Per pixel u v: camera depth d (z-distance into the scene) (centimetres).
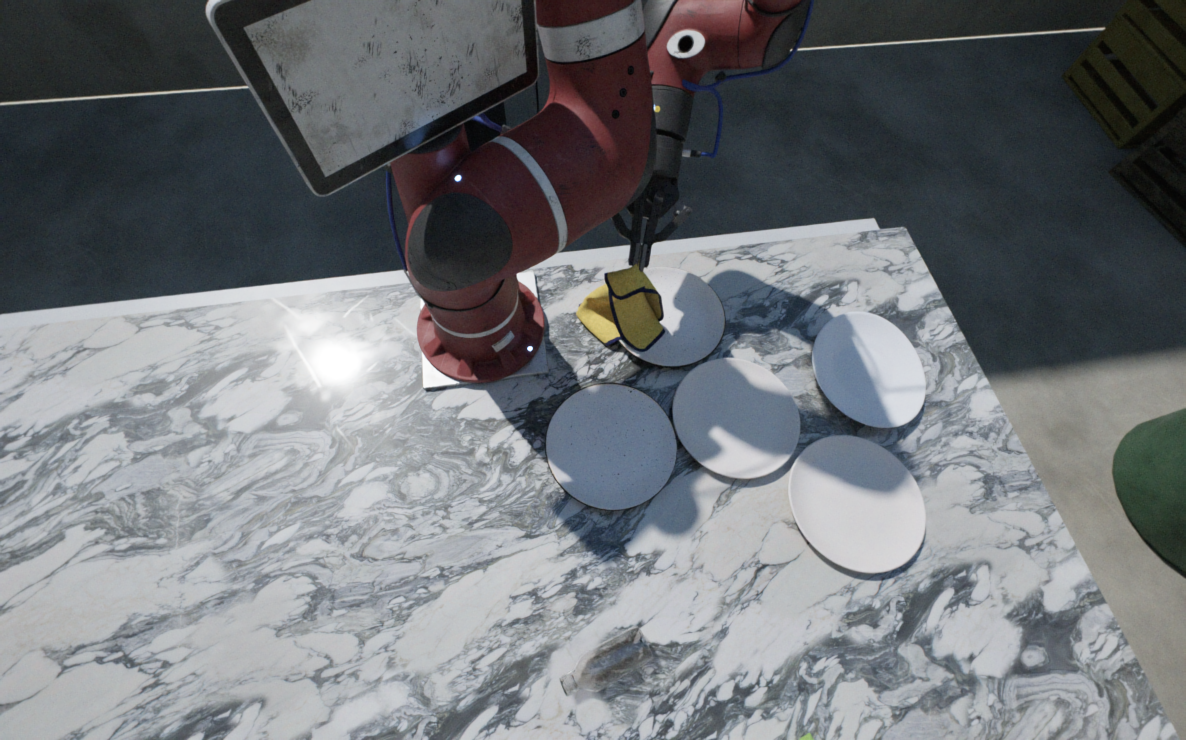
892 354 87.2
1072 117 250.2
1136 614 155.3
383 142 46.6
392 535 73.0
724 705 65.8
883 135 239.9
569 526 74.4
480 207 50.2
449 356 83.1
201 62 225.0
